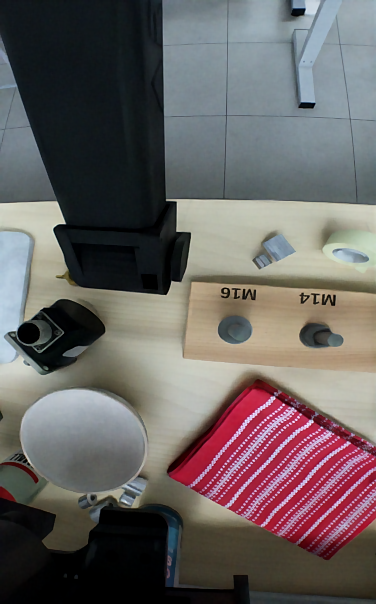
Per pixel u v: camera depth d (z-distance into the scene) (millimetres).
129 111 82
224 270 269
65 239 130
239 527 252
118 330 276
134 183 105
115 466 233
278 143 1052
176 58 1123
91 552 72
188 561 254
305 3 1078
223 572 250
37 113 85
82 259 146
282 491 241
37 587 54
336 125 1032
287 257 264
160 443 265
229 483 243
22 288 281
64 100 81
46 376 281
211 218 274
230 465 245
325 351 232
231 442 245
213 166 1073
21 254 283
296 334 236
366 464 230
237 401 241
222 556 251
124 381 273
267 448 244
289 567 243
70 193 112
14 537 64
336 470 236
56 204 292
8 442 282
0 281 283
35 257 290
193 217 275
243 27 1101
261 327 239
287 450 243
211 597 65
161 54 89
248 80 1081
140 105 82
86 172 103
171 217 149
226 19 1113
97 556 72
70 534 269
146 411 269
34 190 1148
